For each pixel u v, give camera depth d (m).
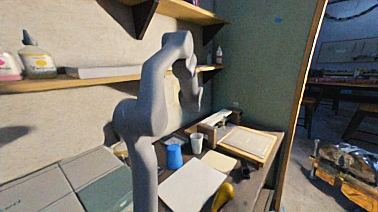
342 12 4.671
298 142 2.436
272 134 1.113
